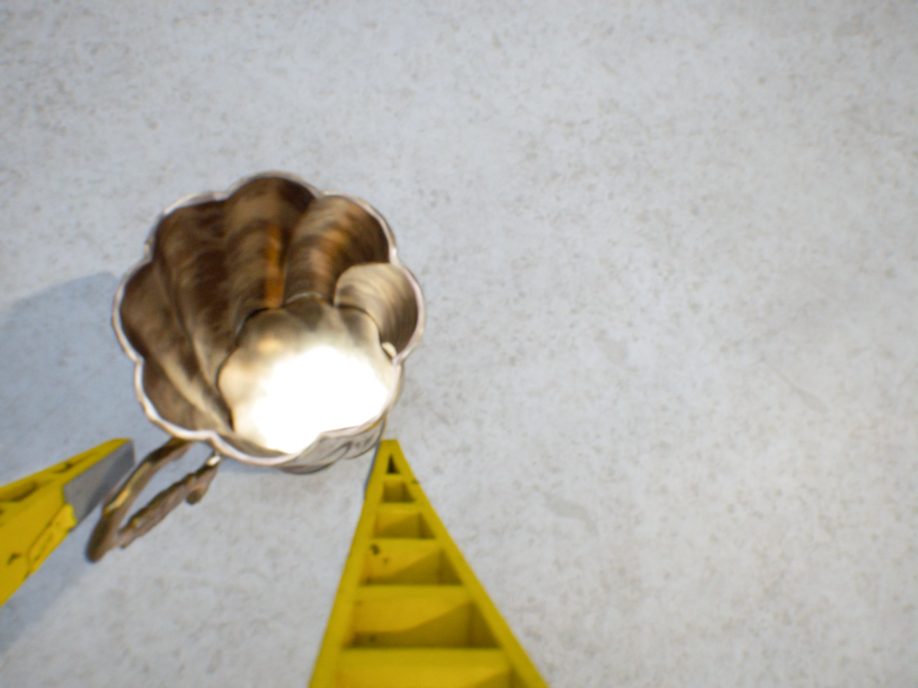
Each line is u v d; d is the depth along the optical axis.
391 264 0.168
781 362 0.288
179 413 0.171
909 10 0.342
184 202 0.162
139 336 0.168
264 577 0.241
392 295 0.209
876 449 0.285
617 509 0.264
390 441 0.162
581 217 0.291
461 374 0.268
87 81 0.274
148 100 0.276
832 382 0.289
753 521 0.271
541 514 0.260
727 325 0.289
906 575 0.274
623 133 0.303
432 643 0.096
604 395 0.274
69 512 0.135
